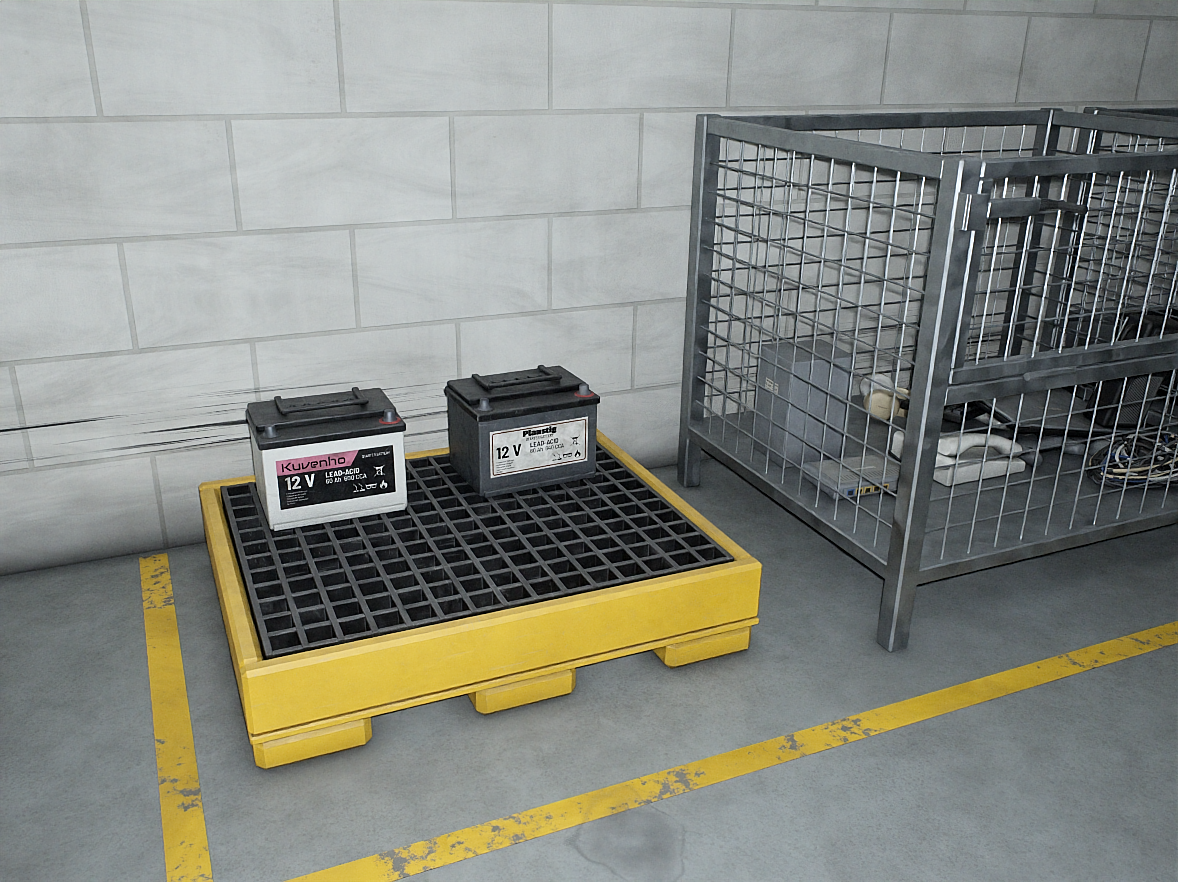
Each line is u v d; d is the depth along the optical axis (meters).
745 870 1.278
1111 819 1.373
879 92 2.319
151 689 1.597
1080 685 1.654
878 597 1.897
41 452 1.863
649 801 1.388
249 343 1.946
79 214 1.755
